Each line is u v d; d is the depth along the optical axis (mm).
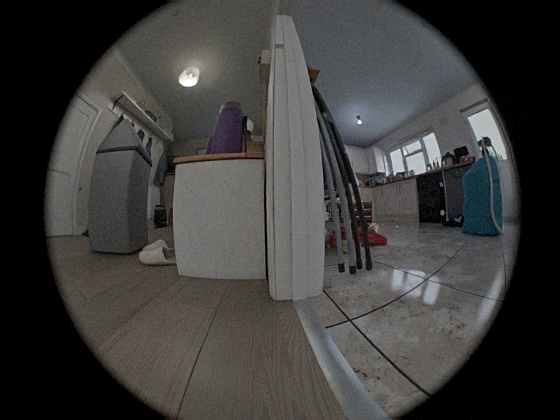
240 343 164
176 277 376
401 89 1256
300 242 317
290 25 382
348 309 249
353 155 3432
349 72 1303
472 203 438
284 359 134
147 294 226
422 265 358
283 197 327
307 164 339
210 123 2597
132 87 693
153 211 1958
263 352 148
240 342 166
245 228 445
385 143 3019
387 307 216
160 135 1821
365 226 439
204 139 3174
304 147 340
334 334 180
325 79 1548
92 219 286
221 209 435
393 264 450
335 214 426
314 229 335
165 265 458
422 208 1732
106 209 360
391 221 2577
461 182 887
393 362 76
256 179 456
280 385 84
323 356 131
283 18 371
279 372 108
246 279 439
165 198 2973
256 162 458
